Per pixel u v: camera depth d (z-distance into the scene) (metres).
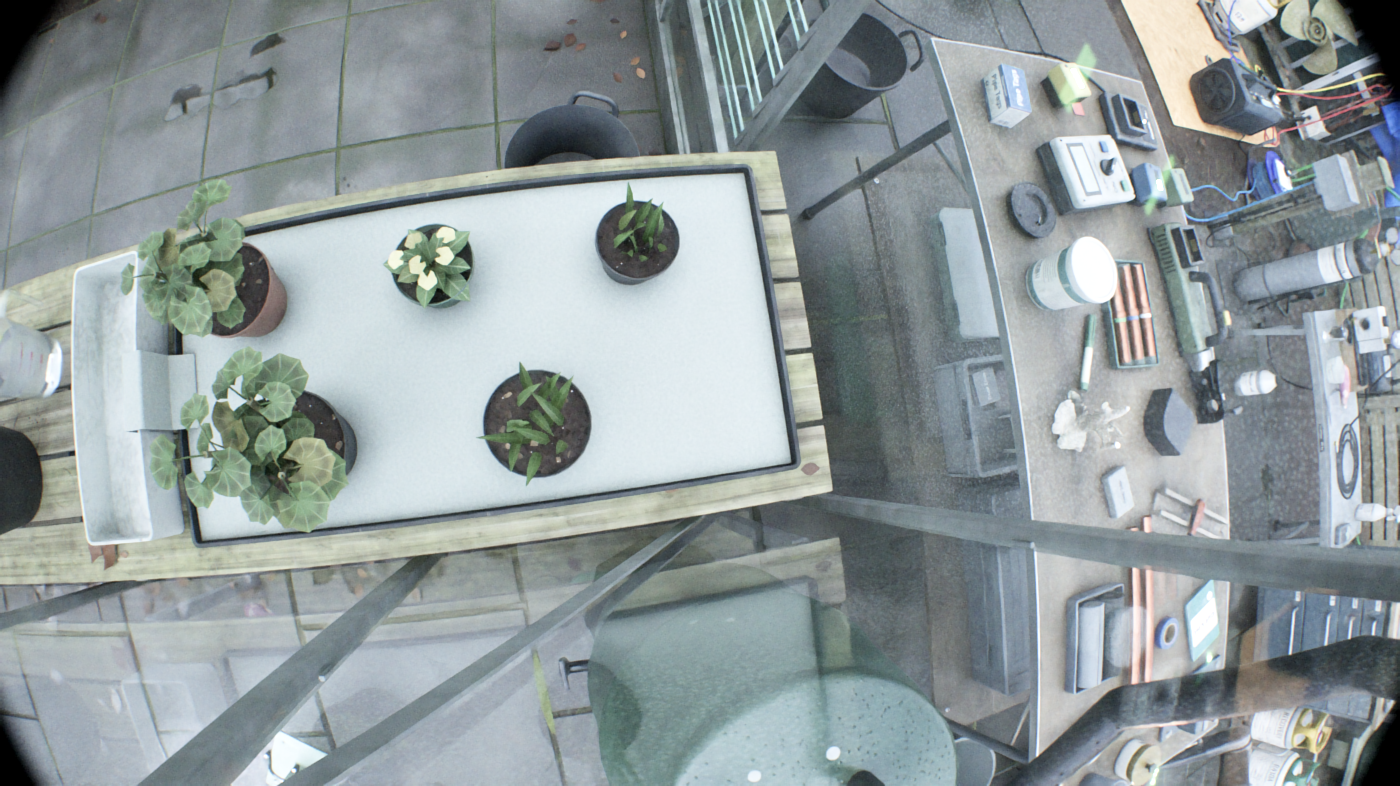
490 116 1.637
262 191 1.490
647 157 0.891
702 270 0.883
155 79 1.410
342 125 1.548
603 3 1.723
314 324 0.772
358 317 0.786
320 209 0.792
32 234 1.288
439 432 0.800
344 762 0.244
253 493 0.533
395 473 0.784
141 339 0.653
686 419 0.865
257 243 0.759
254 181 1.486
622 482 0.843
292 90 1.518
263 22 1.500
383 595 0.661
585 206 0.857
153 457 0.479
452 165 1.608
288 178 1.509
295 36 1.523
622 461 0.845
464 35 1.633
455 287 0.735
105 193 1.366
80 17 1.319
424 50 1.607
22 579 0.632
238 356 0.528
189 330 0.521
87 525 0.606
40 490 0.651
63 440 0.675
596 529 0.844
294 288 0.768
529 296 0.834
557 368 0.836
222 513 0.727
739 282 0.892
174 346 0.709
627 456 0.846
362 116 1.562
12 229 1.262
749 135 1.122
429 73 1.607
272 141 1.501
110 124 1.369
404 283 0.730
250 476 0.559
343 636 0.496
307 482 0.531
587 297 0.849
